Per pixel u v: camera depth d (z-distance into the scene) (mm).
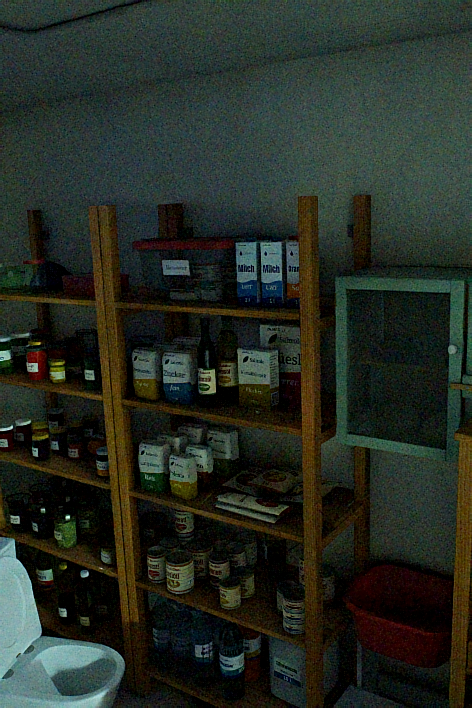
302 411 1961
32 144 2962
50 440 2818
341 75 2121
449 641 1962
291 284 1986
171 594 2419
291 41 1949
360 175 2149
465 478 1619
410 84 2007
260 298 2068
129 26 1725
